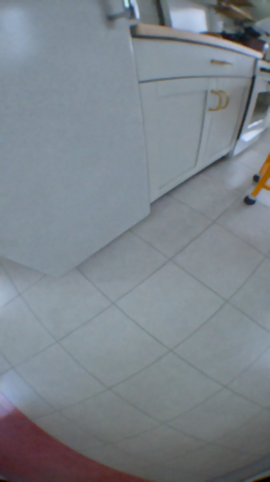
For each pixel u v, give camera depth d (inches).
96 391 19.78
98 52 7.11
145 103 14.74
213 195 38.37
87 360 23.25
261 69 16.98
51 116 10.08
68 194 17.31
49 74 7.14
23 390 19.28
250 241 31.51
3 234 15.02
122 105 12.76
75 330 26.33
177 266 30.78
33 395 18.78
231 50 11.82
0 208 13.00
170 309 26.95
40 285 31.29
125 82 10.75
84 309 28.28
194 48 10.14
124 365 22.44
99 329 26.20
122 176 20.65
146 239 34.28
